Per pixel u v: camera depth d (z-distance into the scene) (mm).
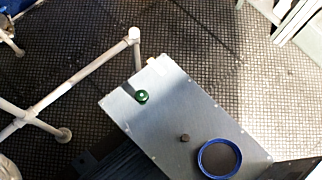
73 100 2128
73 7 2379
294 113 2152
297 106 2171
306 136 2098
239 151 1179
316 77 2255
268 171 1098
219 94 2180
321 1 1672
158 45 2290
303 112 2157
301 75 2255
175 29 2340
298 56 2308
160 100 1260
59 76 2183
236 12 2415
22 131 2039
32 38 2278
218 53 2286
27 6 2377
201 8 2413
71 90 2151
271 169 1090
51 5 2382
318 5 1715
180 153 1192
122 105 1248
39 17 2342
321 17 2065
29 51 2241
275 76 2243
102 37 2297
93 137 2048
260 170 1178
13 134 2029
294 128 2115
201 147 1202
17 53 2188
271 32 2368
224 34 2342
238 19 2393
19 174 1015
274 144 2073
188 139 1182
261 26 2382
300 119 2139
